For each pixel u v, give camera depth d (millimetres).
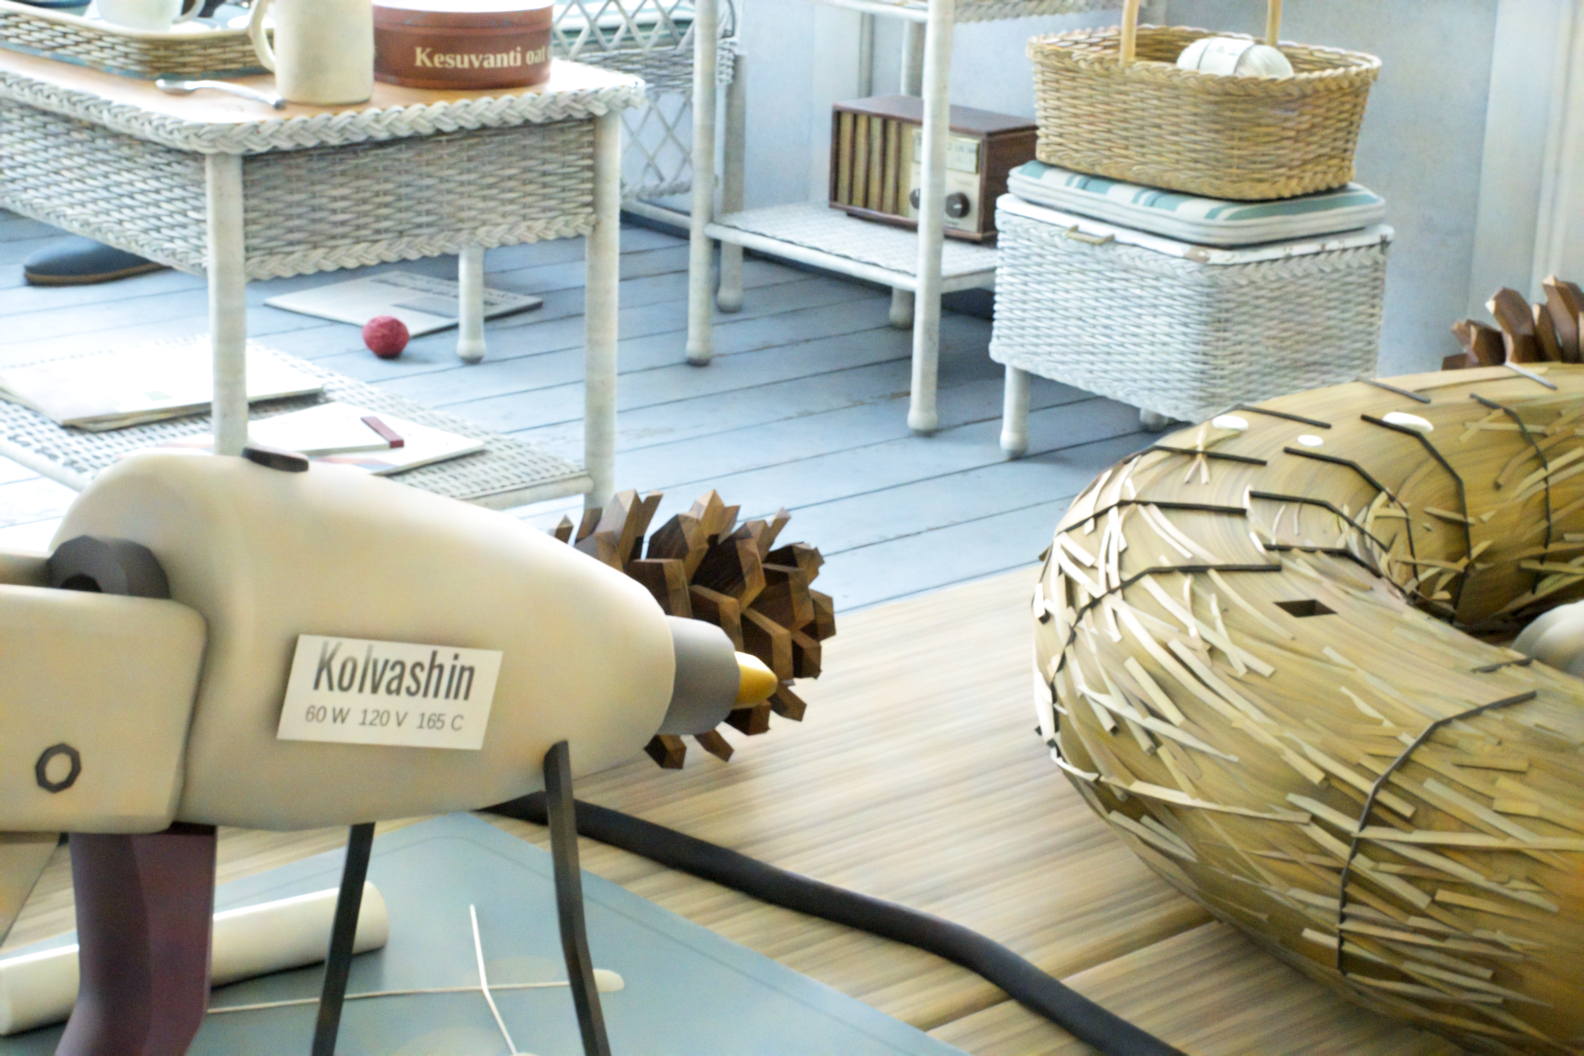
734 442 3592
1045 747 576
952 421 3713
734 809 541
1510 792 437
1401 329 3697
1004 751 573
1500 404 641
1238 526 549
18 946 479
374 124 2464
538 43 2601
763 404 3767
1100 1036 451
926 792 552
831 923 496
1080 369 3399
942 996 471
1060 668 527
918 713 591
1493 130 3524
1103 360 3371
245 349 2464
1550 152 3462
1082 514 571
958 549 3208
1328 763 455
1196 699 483
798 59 4461
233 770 332
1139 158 3310
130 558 333
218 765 331
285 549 333
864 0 3589
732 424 3669
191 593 331
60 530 350
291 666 331
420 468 2736
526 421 3654
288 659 330
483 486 2692
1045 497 3406
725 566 549
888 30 4303
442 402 3728
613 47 3946
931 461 3536
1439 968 444
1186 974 481
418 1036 446
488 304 4204
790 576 549
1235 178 3235
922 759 568
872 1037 450
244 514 332
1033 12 3587
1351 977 458
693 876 512
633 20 4011
